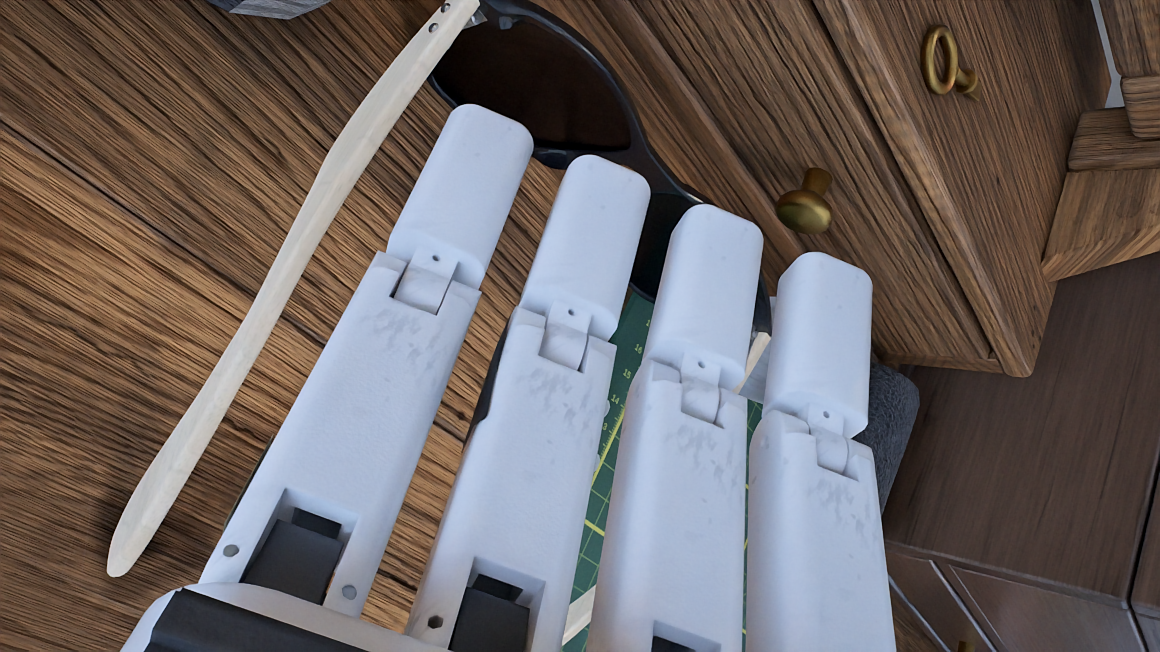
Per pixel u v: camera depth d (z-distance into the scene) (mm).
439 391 101
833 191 305
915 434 419
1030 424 389
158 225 187
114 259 181
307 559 82
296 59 206
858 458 117
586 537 285
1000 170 315
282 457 87
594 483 286
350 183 176
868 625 99
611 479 292
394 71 187
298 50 206
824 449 119
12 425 170
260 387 206
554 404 104
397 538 236
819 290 133
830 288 134
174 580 194
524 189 259
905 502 402
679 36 270
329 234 215
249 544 79
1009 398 402
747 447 349
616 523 104
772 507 111
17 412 170
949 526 383
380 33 221
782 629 97
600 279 121
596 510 287
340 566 81
